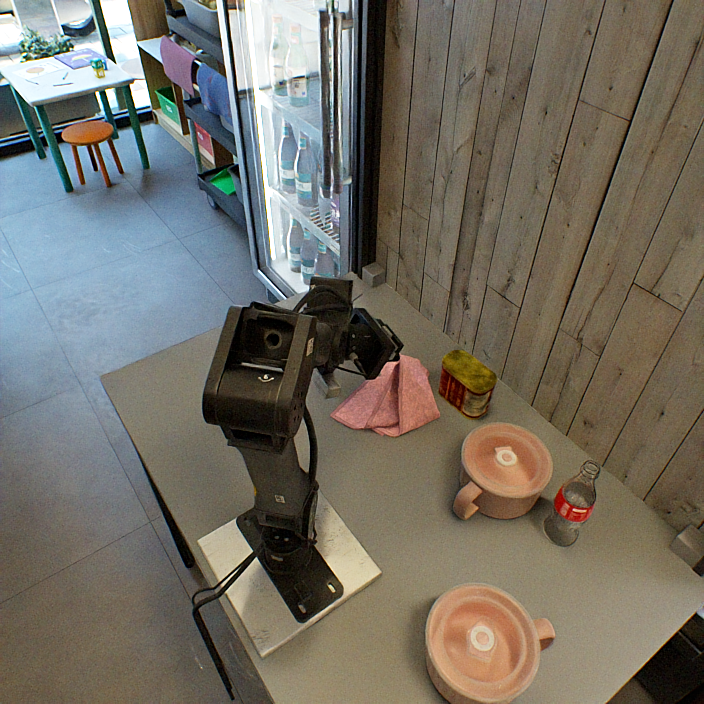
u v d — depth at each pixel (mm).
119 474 1848
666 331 781
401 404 1020
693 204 683
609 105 719
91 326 2330
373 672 760
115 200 3000
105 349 2240
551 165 826
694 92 634
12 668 1450
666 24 629
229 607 816
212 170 2877
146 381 1112
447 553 876
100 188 3083
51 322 2344
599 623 807
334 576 826
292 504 718
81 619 1535
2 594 1578
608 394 911
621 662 772
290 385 549
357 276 1348
